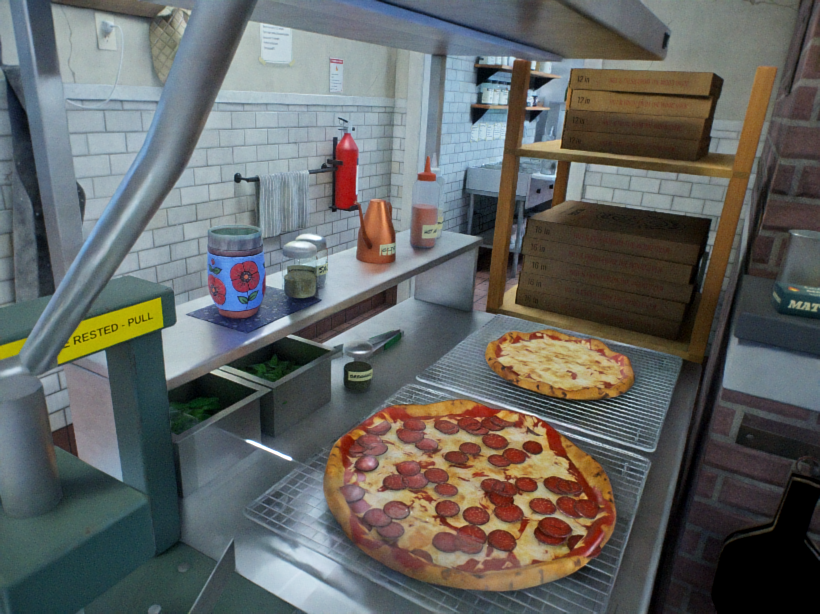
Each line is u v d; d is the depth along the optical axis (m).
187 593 0.619
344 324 3.749
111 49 2.050
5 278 1.916
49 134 0.646
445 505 0.759
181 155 0.231
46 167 0.657
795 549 1.016
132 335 0.537
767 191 1.274
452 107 4.426
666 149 1.372
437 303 1.577
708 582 1.183
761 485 1.080
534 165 5.263
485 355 1.212
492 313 1.595
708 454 1.112
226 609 0.603
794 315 0.971
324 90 3.097
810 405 0.995
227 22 0.199
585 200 3.297
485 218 5.519
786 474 1.053
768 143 2.115
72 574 0.255
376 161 3.681
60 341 0.316
